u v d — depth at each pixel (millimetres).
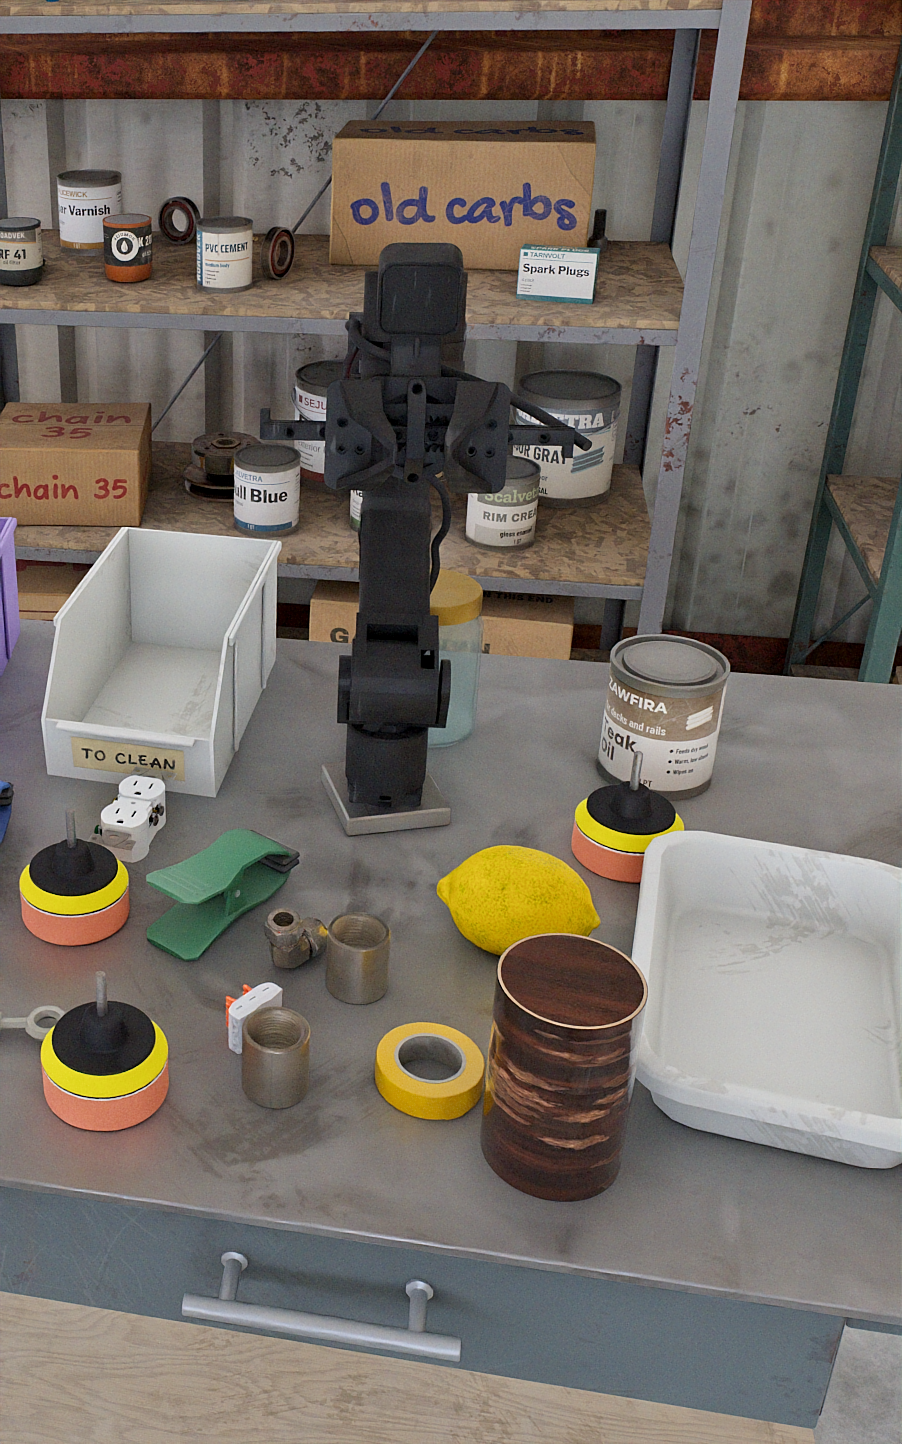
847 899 1017
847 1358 1672
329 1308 888
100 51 2657
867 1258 790
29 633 1455
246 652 1256
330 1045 942
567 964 818
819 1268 785
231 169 2908
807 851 1024
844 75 2406
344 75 2566
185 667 1377
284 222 2904
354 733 1135
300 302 2269
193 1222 880
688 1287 781
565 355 2899
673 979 984
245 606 1224
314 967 1008
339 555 2412
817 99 2440
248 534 2491
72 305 2305
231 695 1214
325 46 2630
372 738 1124
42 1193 897
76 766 1215
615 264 2420
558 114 2741
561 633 2406
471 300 2252
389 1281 867
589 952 827
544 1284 843
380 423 801
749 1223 812
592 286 2202
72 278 2437
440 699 1140
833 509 2573
